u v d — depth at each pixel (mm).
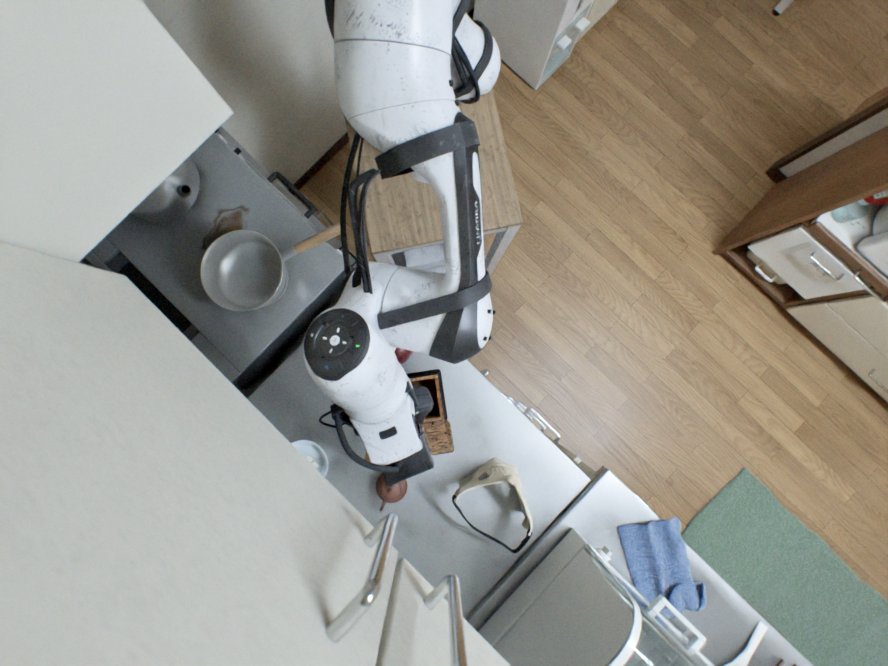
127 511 201
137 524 199
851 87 1965
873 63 1974
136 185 356
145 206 990
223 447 307
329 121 1742
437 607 366
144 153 339
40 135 272
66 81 261
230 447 314
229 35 1132
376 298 463
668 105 1962
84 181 318
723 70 1973
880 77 1969
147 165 350
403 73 375
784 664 1005
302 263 1094
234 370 1074
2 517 156
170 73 307
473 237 434
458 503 1054
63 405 222
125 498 206
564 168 1941
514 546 1046
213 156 1115
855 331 1619
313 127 1691
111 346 299
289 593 240
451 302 443
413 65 375
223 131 1309
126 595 169
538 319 1890
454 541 1047
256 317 1084
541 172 1940
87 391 244
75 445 208
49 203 310
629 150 1946
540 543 1028
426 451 566
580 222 1922
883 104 1426
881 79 1968
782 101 1961
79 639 145
